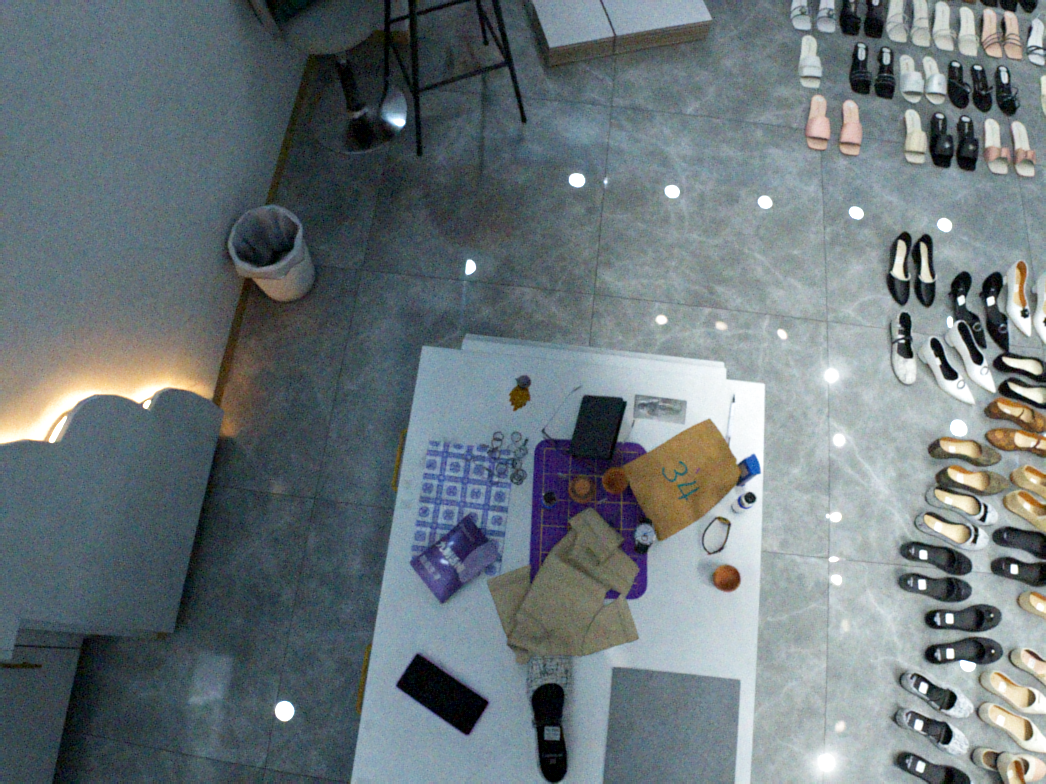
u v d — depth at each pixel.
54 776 2.099
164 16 1.829
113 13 1.616
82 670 2.203
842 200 2.736
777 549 2.326
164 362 2.082
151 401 1.947
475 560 1.405
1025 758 2.074
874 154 2.804
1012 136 2.838
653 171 2.772
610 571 1.419
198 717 2.164
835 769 2.114
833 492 2.383
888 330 2.566
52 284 1.550
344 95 2.857
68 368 1.643
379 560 2.318
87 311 1.691
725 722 1.334
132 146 1.783
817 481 2.395
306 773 2.117
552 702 1.343
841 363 2.526
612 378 1.552
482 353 1.570
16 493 1.420
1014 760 2.045
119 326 1.833
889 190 2.752
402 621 1.397
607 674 1.366
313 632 2.247
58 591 1.585
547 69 2.928
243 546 2.330
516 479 1.477
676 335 2.559
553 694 1.348
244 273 2.368
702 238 2.680
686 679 1.359
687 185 2.752
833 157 2.798
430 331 2.564
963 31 3.001
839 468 2.409
